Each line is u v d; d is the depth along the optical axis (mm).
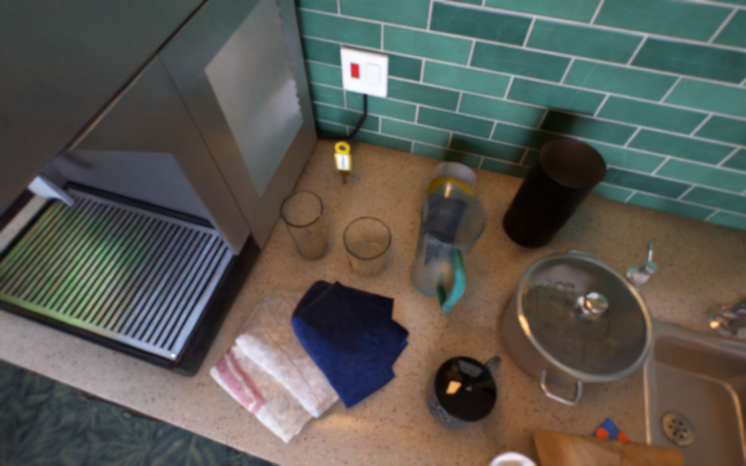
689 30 509
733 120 590
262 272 720
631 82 589
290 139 736
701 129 617
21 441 1379
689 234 756
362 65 698
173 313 637
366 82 727
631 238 752
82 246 703
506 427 586
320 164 853
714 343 646
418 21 610
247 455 1353
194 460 1346
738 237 752
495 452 569
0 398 1453
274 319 614
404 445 575
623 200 792
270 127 648
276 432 571
